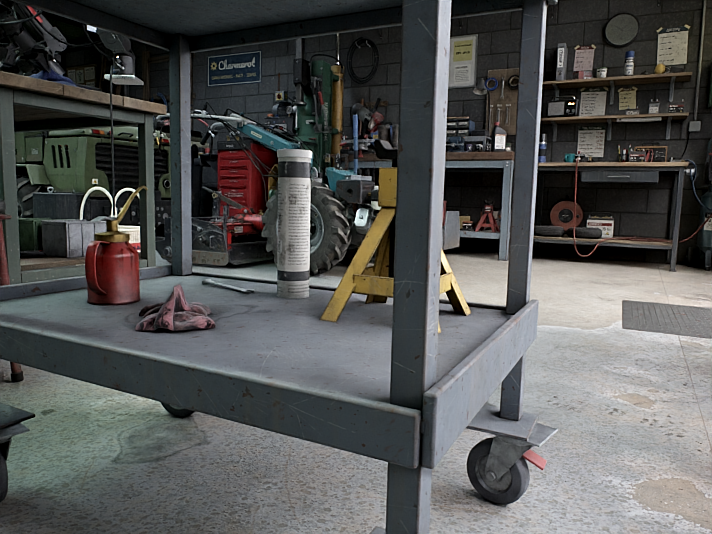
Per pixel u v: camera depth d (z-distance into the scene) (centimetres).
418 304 42.8
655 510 84.3
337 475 93.0
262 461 97.2
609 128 458.0
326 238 309.8
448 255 466.5
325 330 70.7
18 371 133.6
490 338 59.9
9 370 142.2
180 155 110.6
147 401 123.8
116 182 463.2
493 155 430.5
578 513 83.1
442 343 65.7
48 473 90.9
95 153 441.8
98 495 84.8
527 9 77.9
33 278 167.3
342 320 76.7
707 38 421.7
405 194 42.4
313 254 315.2
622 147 456.1
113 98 183.4
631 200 456.7
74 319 73.2
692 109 430.7
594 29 457.2
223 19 98.7
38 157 460.1
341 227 310.4
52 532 75.1
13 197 159.9
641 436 111.4
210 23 101.2
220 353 59.3
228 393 50.9
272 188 553.1
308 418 47.0
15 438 103.4
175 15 97.0
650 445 107.3
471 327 74.4
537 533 77.9
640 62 444.2
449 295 84.0
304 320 76.1
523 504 85.4
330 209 307.5
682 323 218.8
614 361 164.3
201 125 661.4
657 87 440.3
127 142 465.2
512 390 84.0
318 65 518.1
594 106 462.5
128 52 160.6
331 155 496.1
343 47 565.1
